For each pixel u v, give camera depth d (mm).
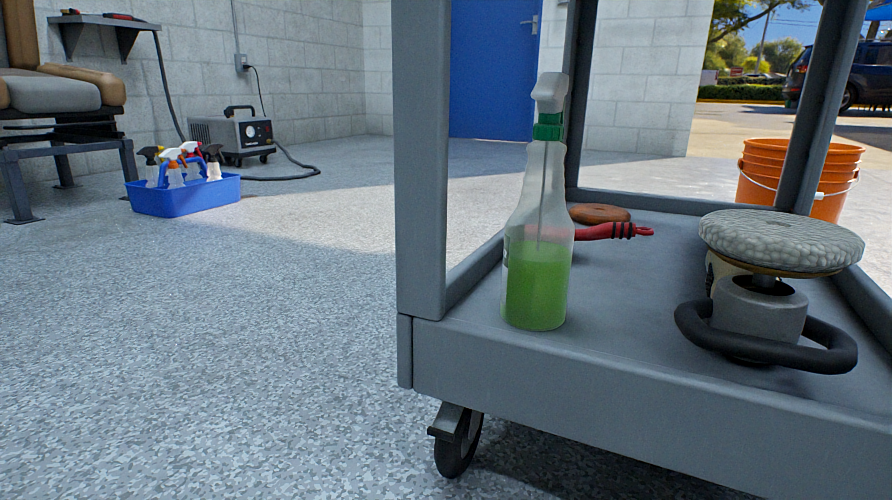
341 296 1211
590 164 3338
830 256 443
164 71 2744
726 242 486
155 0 2796
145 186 1927
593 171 3066
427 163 481
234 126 2794
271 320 1083
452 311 649
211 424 754
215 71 3229
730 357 549
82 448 699
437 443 609
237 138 2817
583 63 1168
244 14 3369
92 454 689
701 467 456
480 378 532
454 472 622
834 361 442
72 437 720
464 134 4679
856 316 660
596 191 1243
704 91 19265
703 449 450
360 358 942
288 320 1084
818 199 1316
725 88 18861
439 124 465
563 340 581
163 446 707
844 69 929
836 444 400
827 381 511
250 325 1059
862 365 542
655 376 449
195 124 2917
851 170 1321
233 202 2093
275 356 942
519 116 4406
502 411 533
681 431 453
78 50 2480
